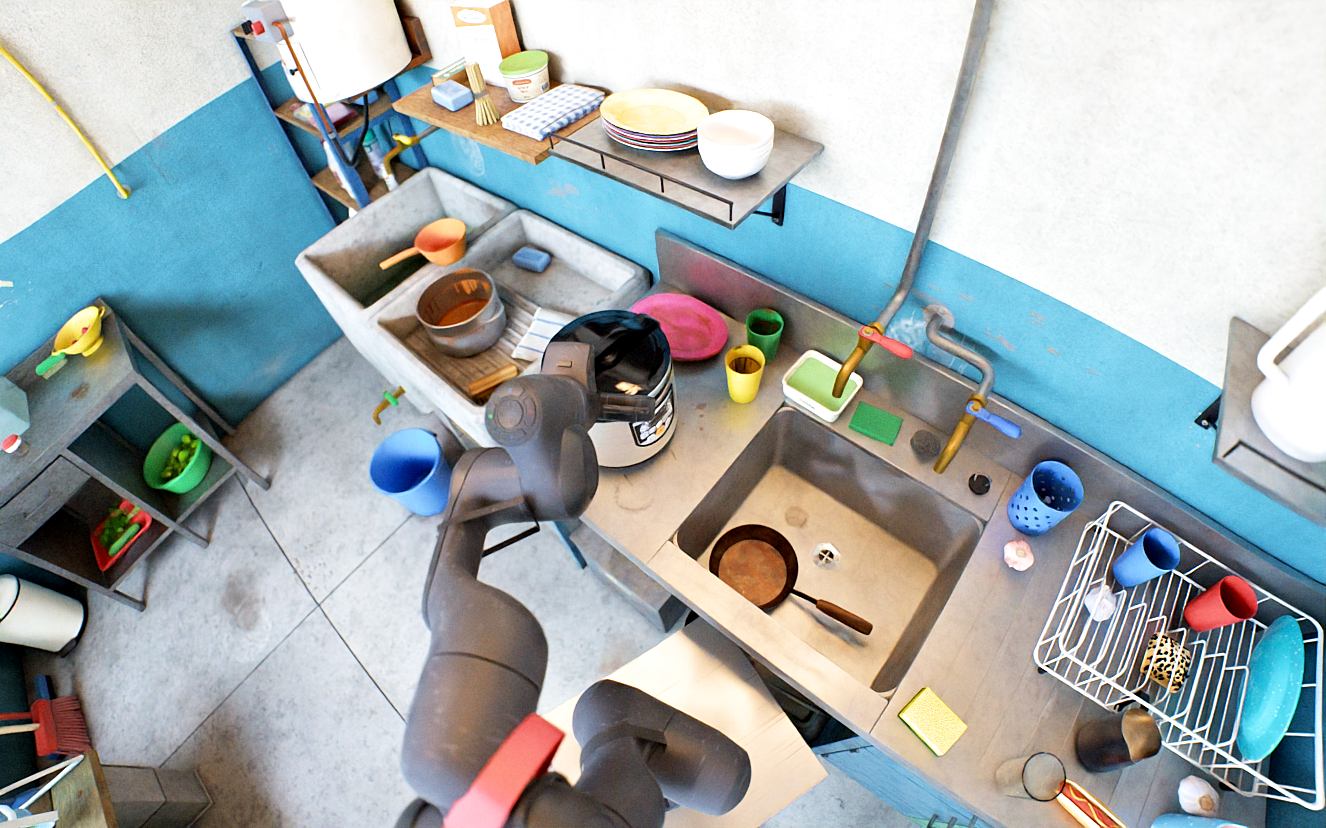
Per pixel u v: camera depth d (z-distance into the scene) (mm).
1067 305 782
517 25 1172
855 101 806
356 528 2112
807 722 1572
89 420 1482
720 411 1218
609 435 1023
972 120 703
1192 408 718
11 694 1669
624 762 590
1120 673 748
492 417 610
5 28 1197
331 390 2552
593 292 1637
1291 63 410
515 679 445
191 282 2017
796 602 1216
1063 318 801
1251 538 750
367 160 2217
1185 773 693
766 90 897
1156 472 834
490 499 650
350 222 1809
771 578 1251
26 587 1686
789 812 1447
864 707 851
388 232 1938
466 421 1319
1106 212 651
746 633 944
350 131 1705
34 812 1128
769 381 1252
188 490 2010
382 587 1961
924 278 944
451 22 1315
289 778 1561
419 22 1393
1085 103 582
